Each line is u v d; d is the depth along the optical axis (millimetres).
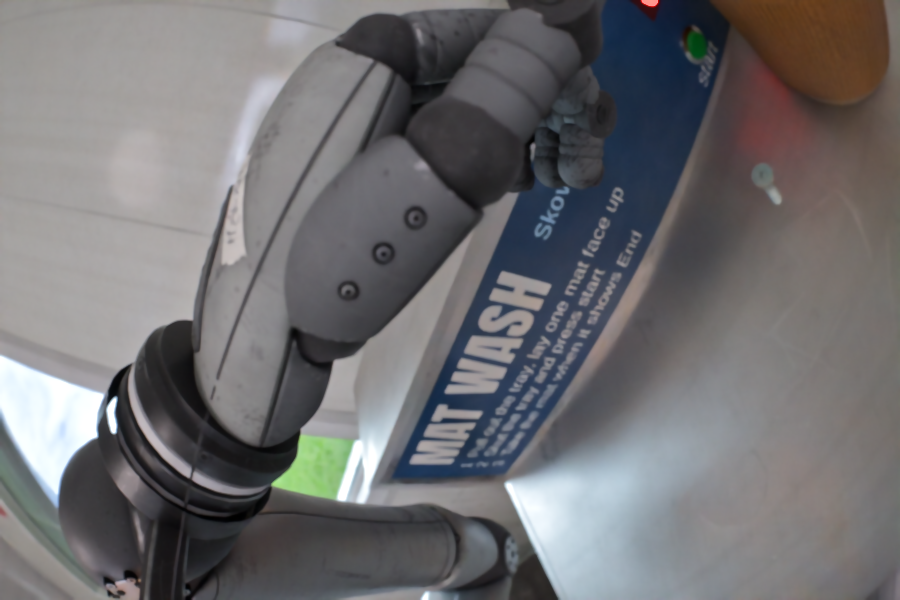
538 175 114
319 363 80
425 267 64
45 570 825
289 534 127
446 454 423
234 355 65
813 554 115
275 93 367
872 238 128
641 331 355
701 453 255
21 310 335
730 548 191
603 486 349
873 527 72
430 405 369
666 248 339
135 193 359
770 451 192
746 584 158
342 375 608
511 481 499
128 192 354
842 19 60
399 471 417
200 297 69
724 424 242
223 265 63
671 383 307
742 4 117
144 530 60
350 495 914
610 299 367
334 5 329
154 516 62
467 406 386
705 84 263
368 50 55
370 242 57
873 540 66
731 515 205
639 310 363
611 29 220
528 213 288
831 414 148
